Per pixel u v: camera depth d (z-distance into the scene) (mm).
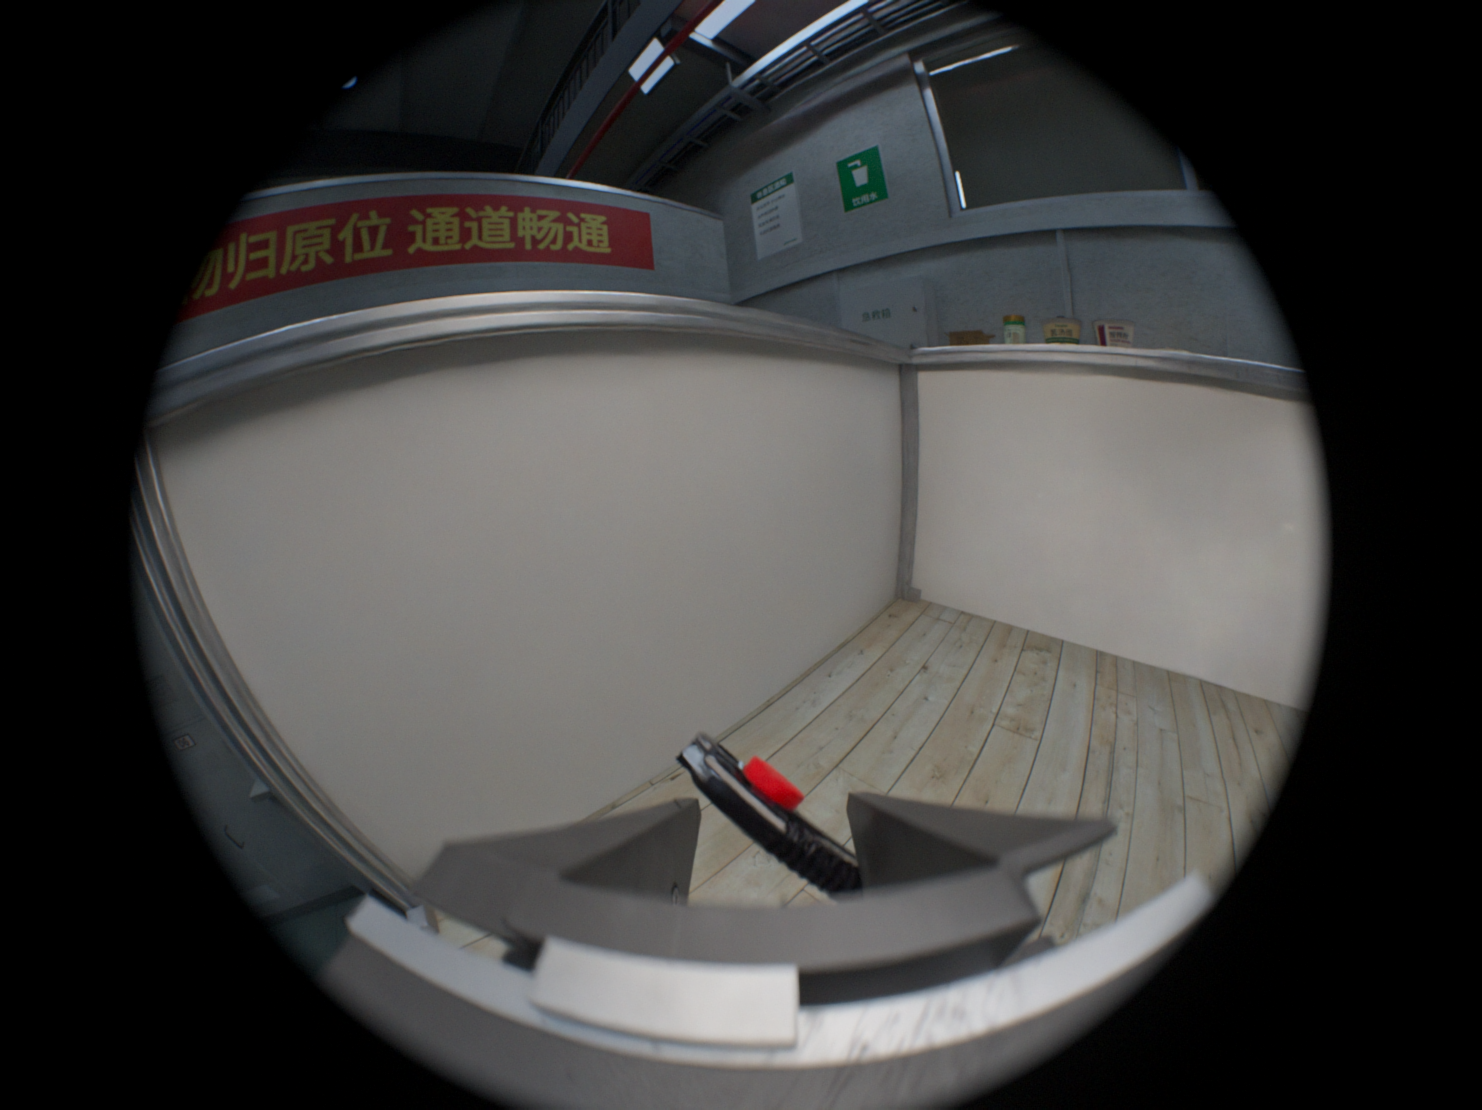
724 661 520
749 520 496
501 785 324
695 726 509
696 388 398
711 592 477
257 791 401
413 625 252
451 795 285
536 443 300
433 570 259
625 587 393
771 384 472
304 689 183
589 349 310
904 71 692
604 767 415
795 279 1520
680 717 485
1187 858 156
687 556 440
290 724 172
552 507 323
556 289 1255
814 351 516
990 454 645
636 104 1247
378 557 225
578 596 358
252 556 148
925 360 656
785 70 896
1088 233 626
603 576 373
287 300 583
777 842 91
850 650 719
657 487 394
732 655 528
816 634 670
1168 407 350
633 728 435
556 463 317
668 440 390
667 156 1548
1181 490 367
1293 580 205
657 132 1539
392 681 242
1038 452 568
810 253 1421
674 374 376
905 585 863
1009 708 489
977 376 611
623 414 349
